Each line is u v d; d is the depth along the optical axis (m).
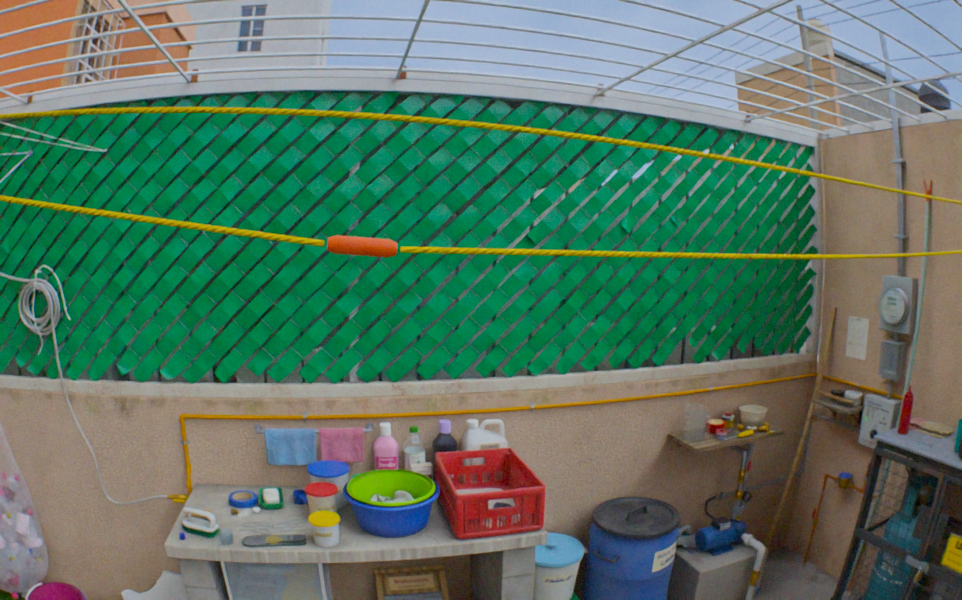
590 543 2.229
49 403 1.792
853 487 2.265
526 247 2.267
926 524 1.458
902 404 1.798
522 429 2.293
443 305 2.194
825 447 2.582
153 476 1.933
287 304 2.051
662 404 2.450
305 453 2.016
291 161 2.010
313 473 1.883
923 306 1.969
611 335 2.390
